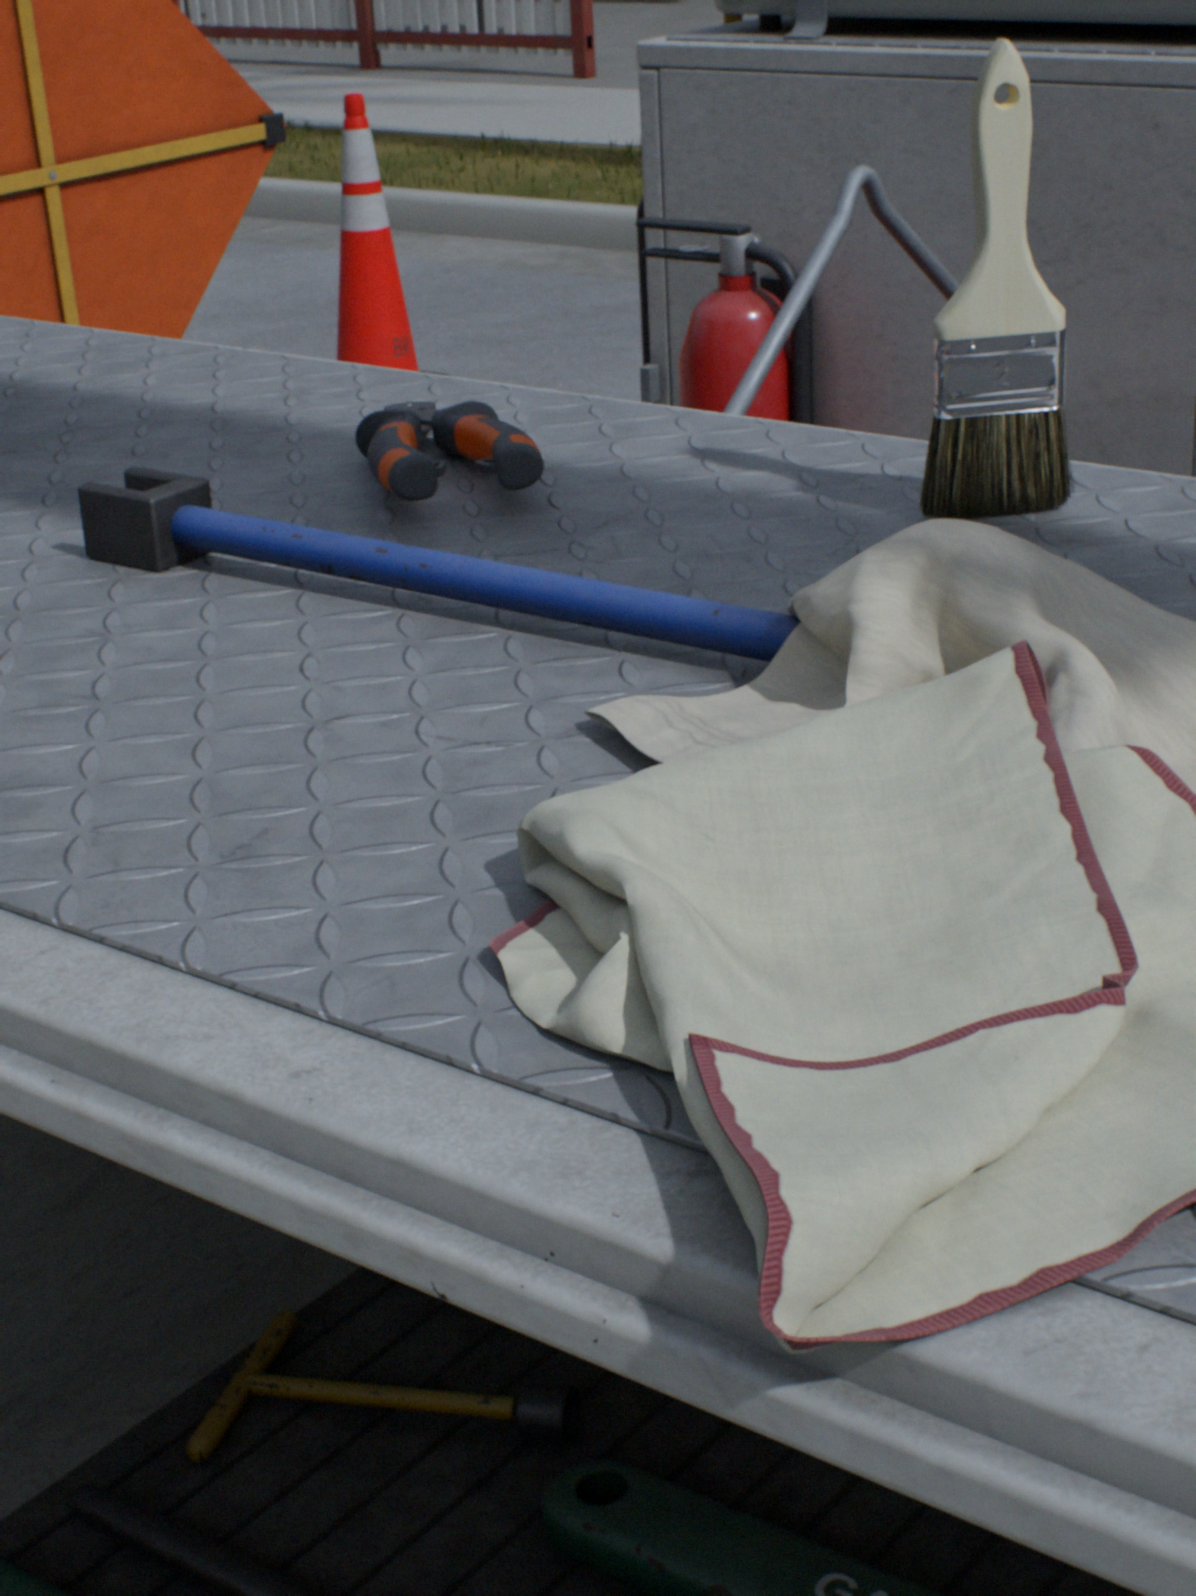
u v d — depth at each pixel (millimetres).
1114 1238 499
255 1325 1418
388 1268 558
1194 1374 465
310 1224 571
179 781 756
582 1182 538
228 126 4946
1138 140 2305
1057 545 927
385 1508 1262
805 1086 543
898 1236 507
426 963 633
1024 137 907
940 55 2400
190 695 825
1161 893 615
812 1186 488
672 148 2630
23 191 4579
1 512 1044
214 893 679
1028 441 955
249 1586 1181
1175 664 721
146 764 770
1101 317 2391
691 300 2684
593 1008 581
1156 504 969
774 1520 1239
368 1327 1409
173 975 641
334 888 678
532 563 940
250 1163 582
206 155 4914
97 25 4642
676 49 2584
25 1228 1313
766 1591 1143
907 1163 503
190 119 4864
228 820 726
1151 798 647
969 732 685
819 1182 490
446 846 700
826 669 782
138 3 4708
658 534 966
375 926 655
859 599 740
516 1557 1223
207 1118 597
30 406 1218
